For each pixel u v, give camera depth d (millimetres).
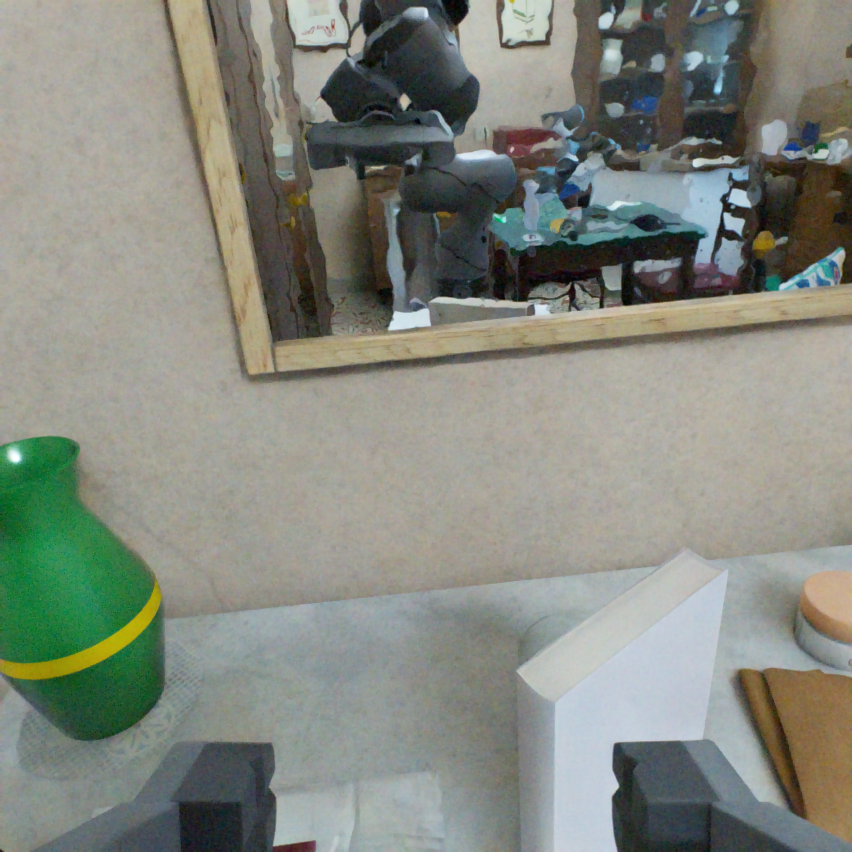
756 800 86
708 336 567
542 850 334
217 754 99
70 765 495
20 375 542
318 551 639
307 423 578
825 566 620
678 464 622
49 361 539
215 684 553
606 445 608
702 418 602
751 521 658
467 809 440
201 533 621
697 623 345
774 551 677
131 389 554
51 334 529
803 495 648
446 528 637
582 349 565
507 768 464
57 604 446
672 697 357
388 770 470
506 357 563
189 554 631
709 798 87
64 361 540
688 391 589
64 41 443
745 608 581
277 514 618
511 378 572
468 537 644
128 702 500
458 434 593
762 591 597
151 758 495
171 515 611
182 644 596
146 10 438
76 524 458
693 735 394
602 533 652
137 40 445
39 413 558
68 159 474
